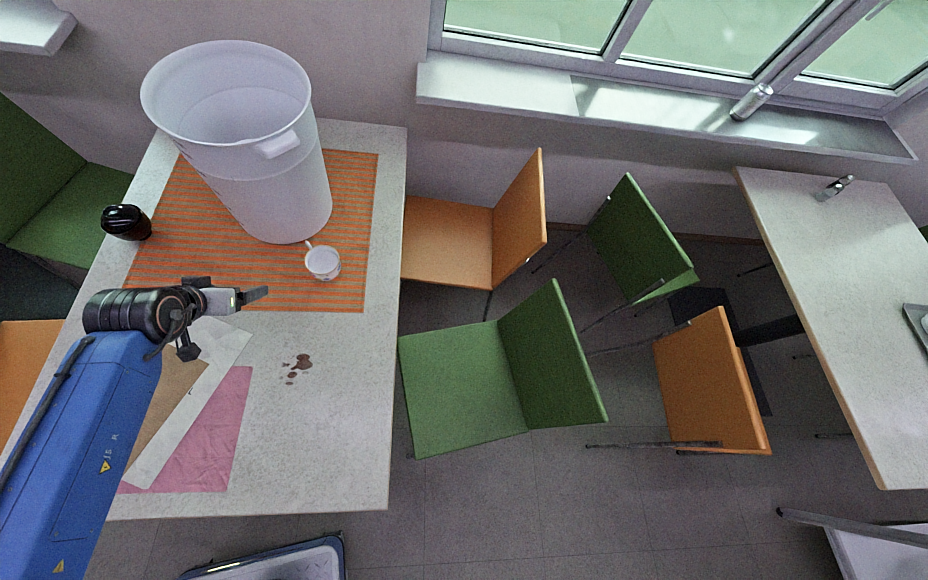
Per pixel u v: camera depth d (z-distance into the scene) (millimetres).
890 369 1097
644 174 1639
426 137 1424
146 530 1224
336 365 848
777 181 1408
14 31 930
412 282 1784
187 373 788
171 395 765
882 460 962
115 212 823
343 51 1101
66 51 1094
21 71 1152
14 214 1116
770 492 1611
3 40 912
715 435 981
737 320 1993
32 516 319
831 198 1415
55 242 1143
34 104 1267
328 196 945
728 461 1642
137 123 1348
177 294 498
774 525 1552
